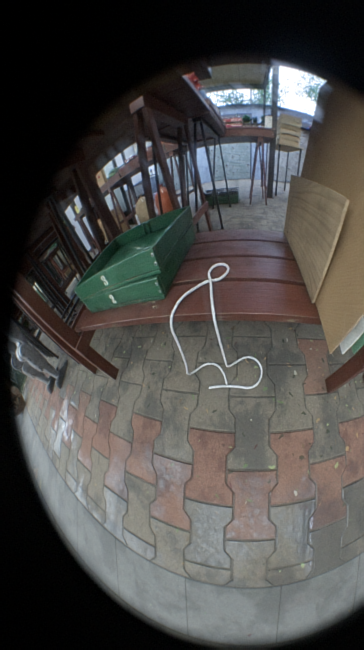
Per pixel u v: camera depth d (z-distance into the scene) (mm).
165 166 324
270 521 280
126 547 179
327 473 328
